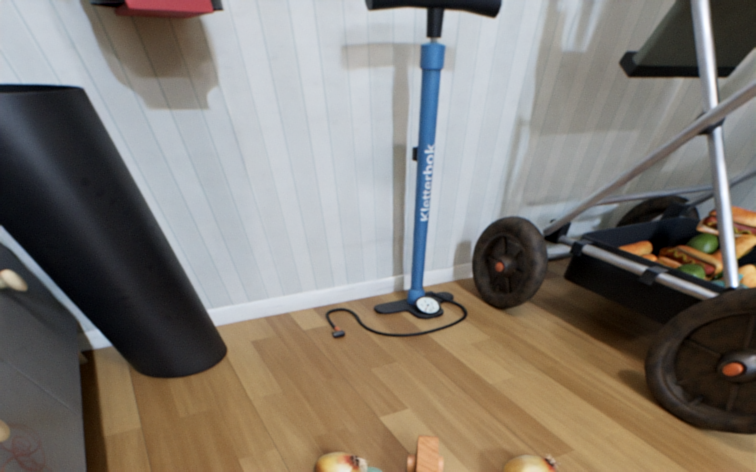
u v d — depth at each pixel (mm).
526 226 789
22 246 521
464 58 679
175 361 722
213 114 600
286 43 569
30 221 476
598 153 964
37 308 600
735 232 780
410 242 948
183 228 714
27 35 469
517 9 652
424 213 776
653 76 643
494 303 977
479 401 726
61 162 440
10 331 485
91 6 472
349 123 687
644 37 778
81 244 509
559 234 801
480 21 645
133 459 608
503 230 837
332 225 829
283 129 654
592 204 696
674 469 614
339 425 672
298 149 687
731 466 621
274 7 535
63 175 448
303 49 582
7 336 471
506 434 664
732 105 481
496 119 789
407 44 629
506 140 835
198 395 723
